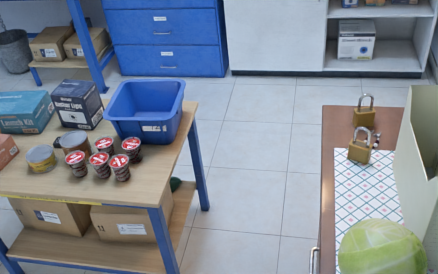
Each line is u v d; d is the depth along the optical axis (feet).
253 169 8.149
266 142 8.710
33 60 11.128
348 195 3.585
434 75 9.847
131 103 5.952
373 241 2.624
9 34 12.054
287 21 9.401
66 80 5.891
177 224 6.468
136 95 5.930
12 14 12.615
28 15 12.529
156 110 6.016
